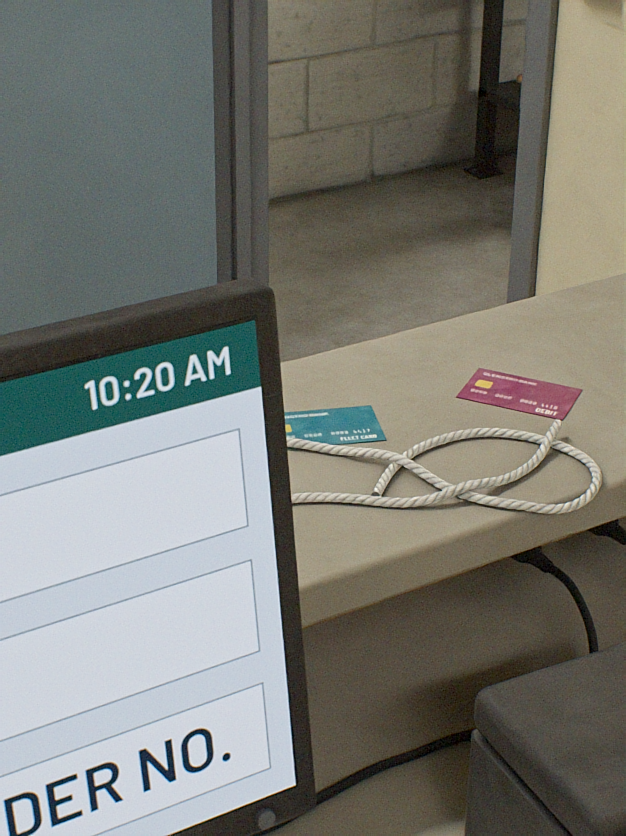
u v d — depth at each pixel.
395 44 4.460
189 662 0.842
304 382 1.317
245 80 3.019
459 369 1.338
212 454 0.813
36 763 0.813
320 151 4.481
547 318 1.421
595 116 2.090
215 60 2.986
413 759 1.168
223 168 3.093
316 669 1.259
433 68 4.558
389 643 1.288
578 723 0.998
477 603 1.335
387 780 1.153
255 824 0.896
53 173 2.875
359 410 1.276
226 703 0.861
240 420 0.816
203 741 0.861
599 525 1.319
